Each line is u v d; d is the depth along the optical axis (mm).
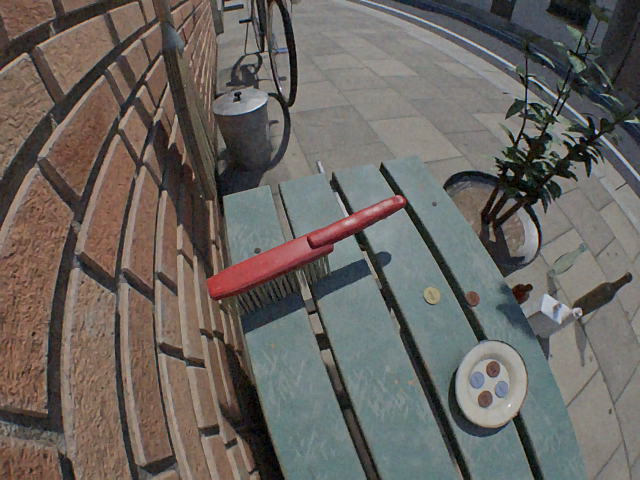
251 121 913
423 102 1549
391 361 296
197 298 473
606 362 581
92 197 205
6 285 81
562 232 955
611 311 703
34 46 100
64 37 132
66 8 120
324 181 469
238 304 337
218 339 535
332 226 327
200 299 477
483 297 342
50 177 145
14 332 77
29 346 86
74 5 132
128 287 238
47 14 96
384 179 476
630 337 612
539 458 192
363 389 277
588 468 355
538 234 571
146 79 380
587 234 951
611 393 501
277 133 1289
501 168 506
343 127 1325
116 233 241
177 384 270
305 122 1349
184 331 360
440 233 407
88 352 143
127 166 289
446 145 1272
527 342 296
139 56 335
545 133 351
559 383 582
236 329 686
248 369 657
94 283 179
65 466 68
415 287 354
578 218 1012
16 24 65
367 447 238
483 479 193
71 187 167
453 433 238
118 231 246
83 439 95
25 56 88
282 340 311
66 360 117
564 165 383
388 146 1238
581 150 320
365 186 464
